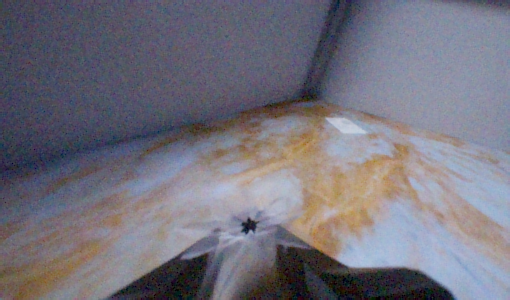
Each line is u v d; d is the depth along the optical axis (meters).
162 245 0.101
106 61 0.141
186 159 0.179
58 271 0.085
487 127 0.301
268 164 0.187
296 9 0.263
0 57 0.104
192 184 0.148
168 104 0.210
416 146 0.280
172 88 0.200
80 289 0.080
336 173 0.186
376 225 0.131
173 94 0.206
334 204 0.145
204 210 0.126
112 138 0.187
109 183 0.138
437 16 0.260
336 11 0.329
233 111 0.321
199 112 0.258
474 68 0.268
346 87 0.437
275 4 0.228
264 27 0.240
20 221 0.104
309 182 0.167
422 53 0.298
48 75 0.123
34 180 0.133
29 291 0.077
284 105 0.420
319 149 0.232
